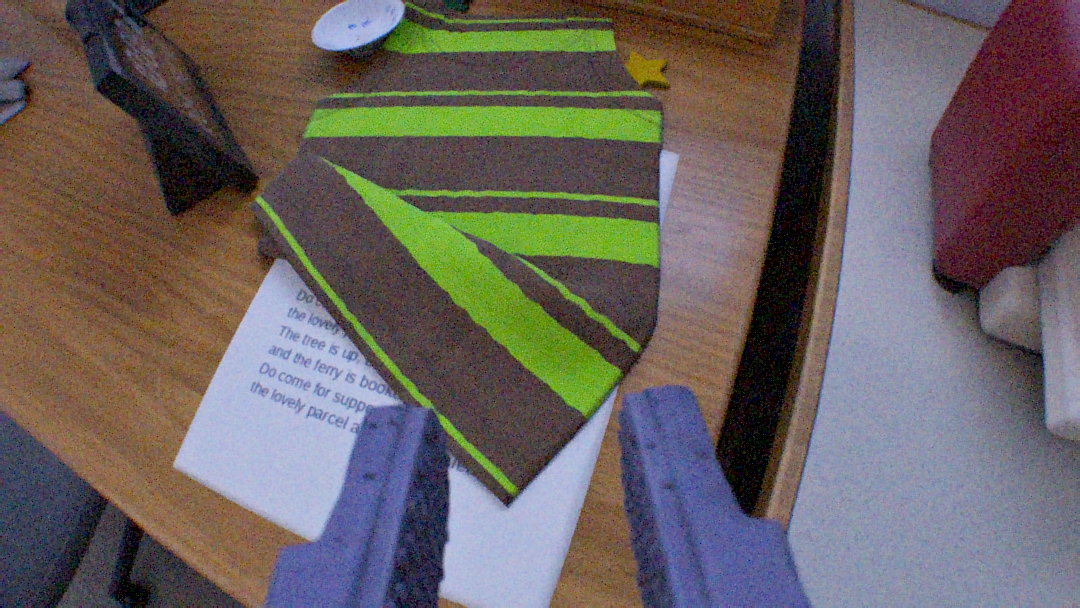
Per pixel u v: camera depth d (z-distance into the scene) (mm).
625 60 402
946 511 227
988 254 243
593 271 313
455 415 280
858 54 384
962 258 256
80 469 279
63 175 411
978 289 269
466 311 298
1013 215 216
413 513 74
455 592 243
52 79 497
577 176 345
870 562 222
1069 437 192
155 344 317
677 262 317
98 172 405
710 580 57
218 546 256
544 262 318
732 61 396
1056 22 188
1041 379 251
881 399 259
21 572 517
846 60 380
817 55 544
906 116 350
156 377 306
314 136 383
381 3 431
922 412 253
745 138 358
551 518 257
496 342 292
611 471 266
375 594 59
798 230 651
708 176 345
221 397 297
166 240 357
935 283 286
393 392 292
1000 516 221
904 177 324
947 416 250
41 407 301
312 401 292
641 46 409
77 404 300
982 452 237
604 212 332
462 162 358
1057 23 187
